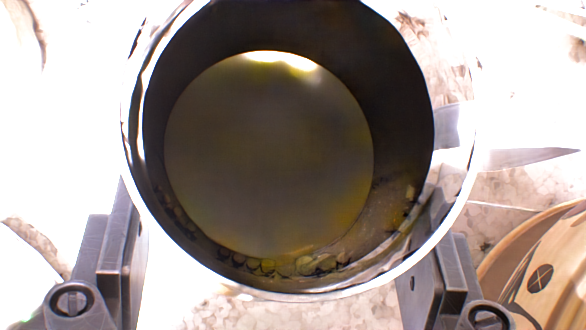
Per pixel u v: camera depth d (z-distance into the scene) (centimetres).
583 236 21.9
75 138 32.8
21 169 32.6
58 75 32.8
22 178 32.6
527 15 34.8
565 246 22.2
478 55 34.6
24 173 32.6
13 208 32.6
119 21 33.0
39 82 32.6
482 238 34.6
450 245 18.7
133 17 33.1
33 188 32.7
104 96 33.0
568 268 21.3
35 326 16.5
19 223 32.6
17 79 30.1
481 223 34.6
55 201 32.8
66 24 32.8
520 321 21.9
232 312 33.5
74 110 32.8
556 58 35.0
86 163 32.9
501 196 34.7
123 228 18.0
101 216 19.4
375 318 34.1
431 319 18.3
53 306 16.5
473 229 34.6
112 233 17.8
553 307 20.9
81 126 32.9
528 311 21.8
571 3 35.0
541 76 34.9
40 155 32.7
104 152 33.0
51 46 32.8
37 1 32.7
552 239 23.3
